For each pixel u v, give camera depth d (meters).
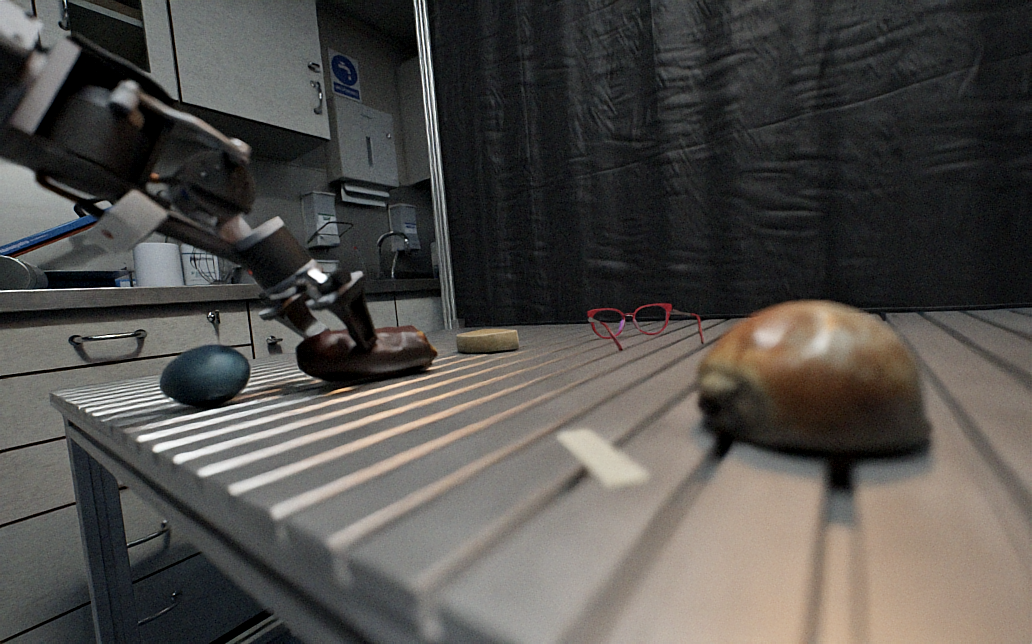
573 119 1.004
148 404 0.463
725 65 0.806
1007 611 0.097
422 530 0.153
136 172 0.336
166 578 0.937
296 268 0.419
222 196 0.378
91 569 0.642
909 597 0.103
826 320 0.196
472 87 1.185
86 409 0.459
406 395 0.386
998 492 0.167
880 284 0.711
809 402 0.179
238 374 0.407
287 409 0.372
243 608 1.055
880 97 0.687
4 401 0.764
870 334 0.185
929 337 0.445
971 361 0.328
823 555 0.135
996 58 0.600
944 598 0.102
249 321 1.094
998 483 0.170
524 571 0.126
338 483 0.202
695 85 0.853
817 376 0.180
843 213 0.732
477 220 1.229
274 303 0.475
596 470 0.188
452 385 0.414
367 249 2.041
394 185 2.032
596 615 0.112
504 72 1.123
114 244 0.348
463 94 1.211
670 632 0.099
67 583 0.818
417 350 0.484
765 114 0.779
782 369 0.189
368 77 2.085
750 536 0.133
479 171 1.199
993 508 0.136
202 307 1.010
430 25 1.255
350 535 0.156
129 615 0.673
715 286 0.869
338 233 1.923
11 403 0.770
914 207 0.666
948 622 0.095
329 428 0.299
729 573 0.117
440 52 1.236
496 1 1.116
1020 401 0.231
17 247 1.075
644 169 0.929
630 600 0.127
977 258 0.626
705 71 0.838
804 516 0.141
